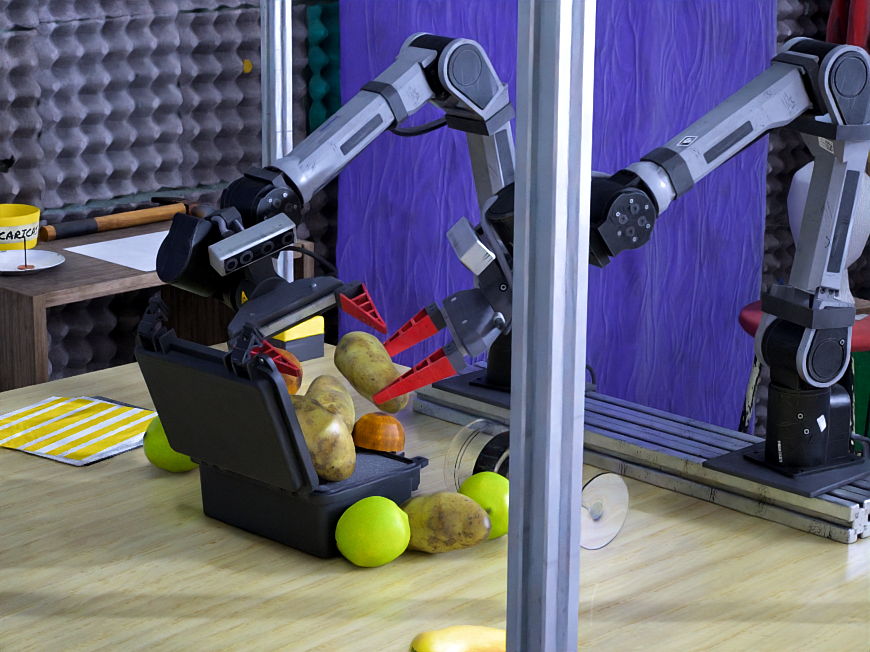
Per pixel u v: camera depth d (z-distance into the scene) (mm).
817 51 2051
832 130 2053
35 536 2074
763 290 4847
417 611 1895
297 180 2169
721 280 4585
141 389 2581
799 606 1914
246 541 2066
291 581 1963
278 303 2095
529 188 1106
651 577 1982
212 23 3573
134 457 2320
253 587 1948
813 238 2107
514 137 4008
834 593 1946
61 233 3281
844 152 2073
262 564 2005
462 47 2248
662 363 4492
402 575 1981
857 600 1930
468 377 2478
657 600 1926
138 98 3496
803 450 2138
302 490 1982
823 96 2042
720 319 4609
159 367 2012
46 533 2083
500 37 3936
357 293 2111
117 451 2330
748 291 4662
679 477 2219
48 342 3428
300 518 2021
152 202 3543
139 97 3497
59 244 3255
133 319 3548
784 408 2133
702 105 4416
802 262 2119
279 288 2120
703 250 4518
